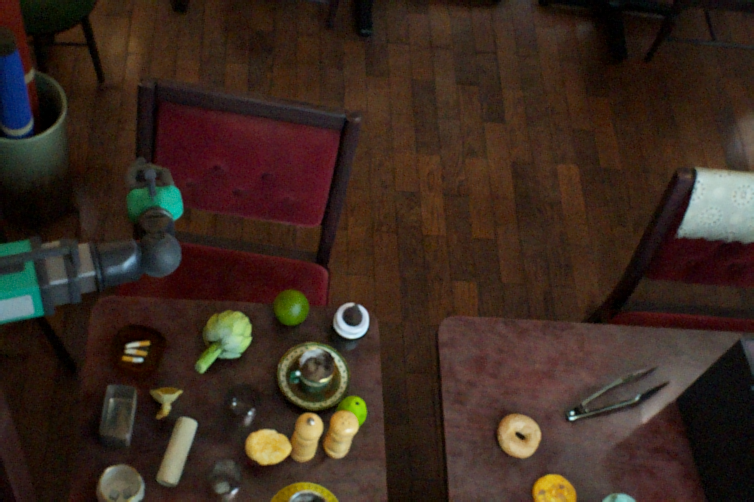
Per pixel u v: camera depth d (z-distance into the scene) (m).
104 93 3.117
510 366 2.144
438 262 3.015
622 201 3.264
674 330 2.267
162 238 1.664
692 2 3.350
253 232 2.954
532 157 3.292
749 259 2.468
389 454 2.674
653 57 3.585
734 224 2.364
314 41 3.383
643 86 3.551
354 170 3.136
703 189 2.327
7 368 2.609
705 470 2.063
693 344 2.256
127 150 3.023
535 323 2.211
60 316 2.710
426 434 2.723
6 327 2.666
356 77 3.334
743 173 2.326
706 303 3.114
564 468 2.045
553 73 3.505
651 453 2.098
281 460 1.948
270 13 3.413
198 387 1.994
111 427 1.918
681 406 2.150
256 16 3.395
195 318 2.071
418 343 2.862
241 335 1.978
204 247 2.444
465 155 3.246
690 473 2.090
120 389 1.915
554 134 3.360
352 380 2.062
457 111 3.336
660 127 3.463
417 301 2.933
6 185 2.655
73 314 2.719
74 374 2.633
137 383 1.976
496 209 3.156
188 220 2.936
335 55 3.368
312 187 2.316
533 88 3.451
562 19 3.653
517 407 2.097
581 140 3.368
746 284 2.536
